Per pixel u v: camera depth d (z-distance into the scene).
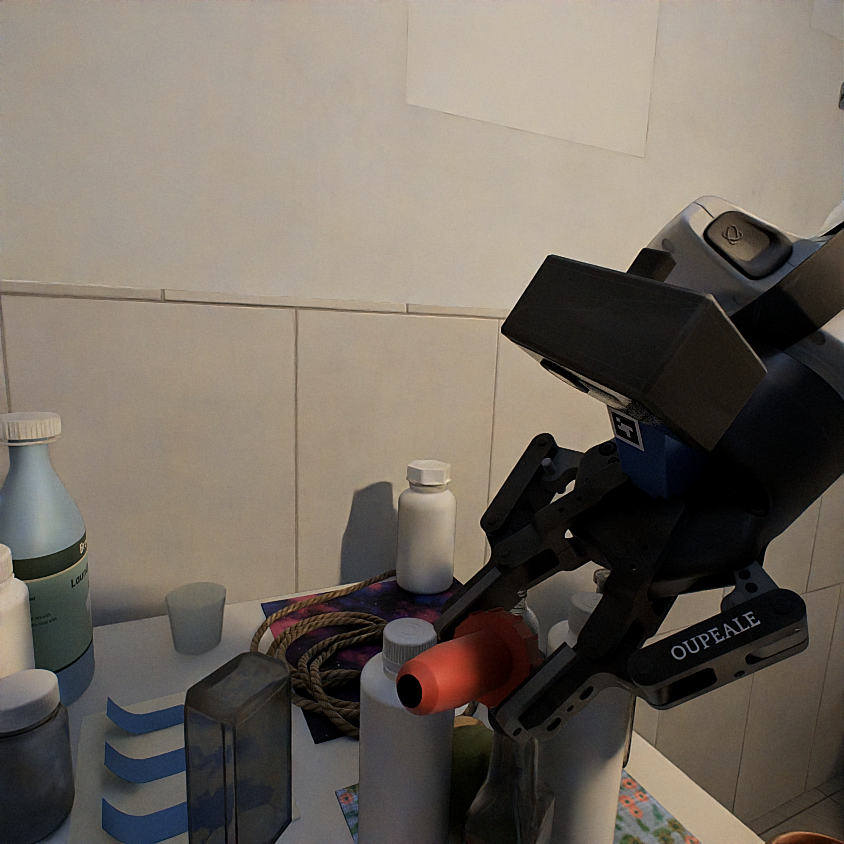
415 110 0.721
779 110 1.008
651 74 0.871
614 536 0.223
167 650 0.574
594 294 0.170
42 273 0.582
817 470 0.205
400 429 0.786
